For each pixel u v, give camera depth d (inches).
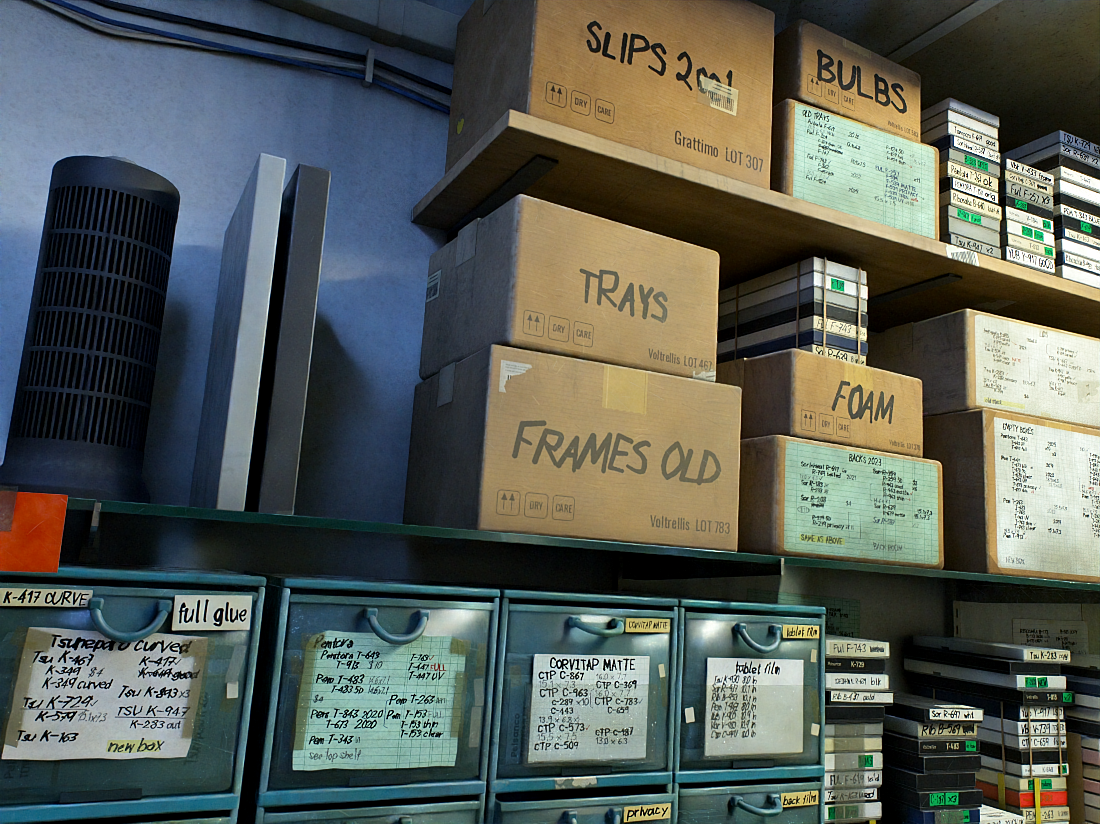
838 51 41.60
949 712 41.11
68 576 25.55
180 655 26.55
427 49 43.10
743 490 38.50
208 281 37.80
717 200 37.48
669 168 35.42
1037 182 47.99
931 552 40.54
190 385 36.97
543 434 32.00
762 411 39.46
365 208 41.35
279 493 28.26
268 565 37.47
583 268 33.85
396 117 42.62
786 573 49.87
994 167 46.42
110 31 36.94
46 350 28.79
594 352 33.65
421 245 42.39
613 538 32.65
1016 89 50.42
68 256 29.37
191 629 26.70
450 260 37.71
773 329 42.99
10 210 34.85
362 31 42.02
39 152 35.55
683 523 33.99
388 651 29.35
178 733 26.29
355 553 39.17
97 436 29.95
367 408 40.22
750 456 38.39
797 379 38.29
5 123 35.15
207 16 39.19
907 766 40.94
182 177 37.86
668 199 37.69
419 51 43.31
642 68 35.90
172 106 38.05
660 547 32.34
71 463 28.34
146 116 37.52
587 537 32.22
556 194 37.93
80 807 25.01
